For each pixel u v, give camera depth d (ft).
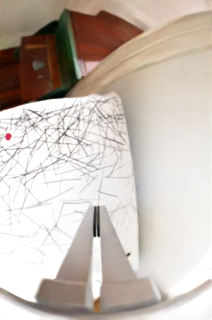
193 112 0.640
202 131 0.634
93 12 1.026
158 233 1.343
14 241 0.517
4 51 1.430
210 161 0.641
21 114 0.495
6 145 0.478
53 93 1.672
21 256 0.537
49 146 0.625
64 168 0.696
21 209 0.555
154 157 1.087
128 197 1.075
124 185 1.021
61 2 0.677
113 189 0.954
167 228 1.185
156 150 1.041
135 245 1.363
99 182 0.863
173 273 1.227
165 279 1.453
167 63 0.610
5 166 0.487
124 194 1.041
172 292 1.322
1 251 0.445
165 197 1.110
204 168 0.697
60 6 0.805
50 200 0.663
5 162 0.485
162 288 1.637
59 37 1.393
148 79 0.813
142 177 1.308
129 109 1.122
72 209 0.760
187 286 1.273
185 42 0.350
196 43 0.302
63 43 1.277
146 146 1.123
